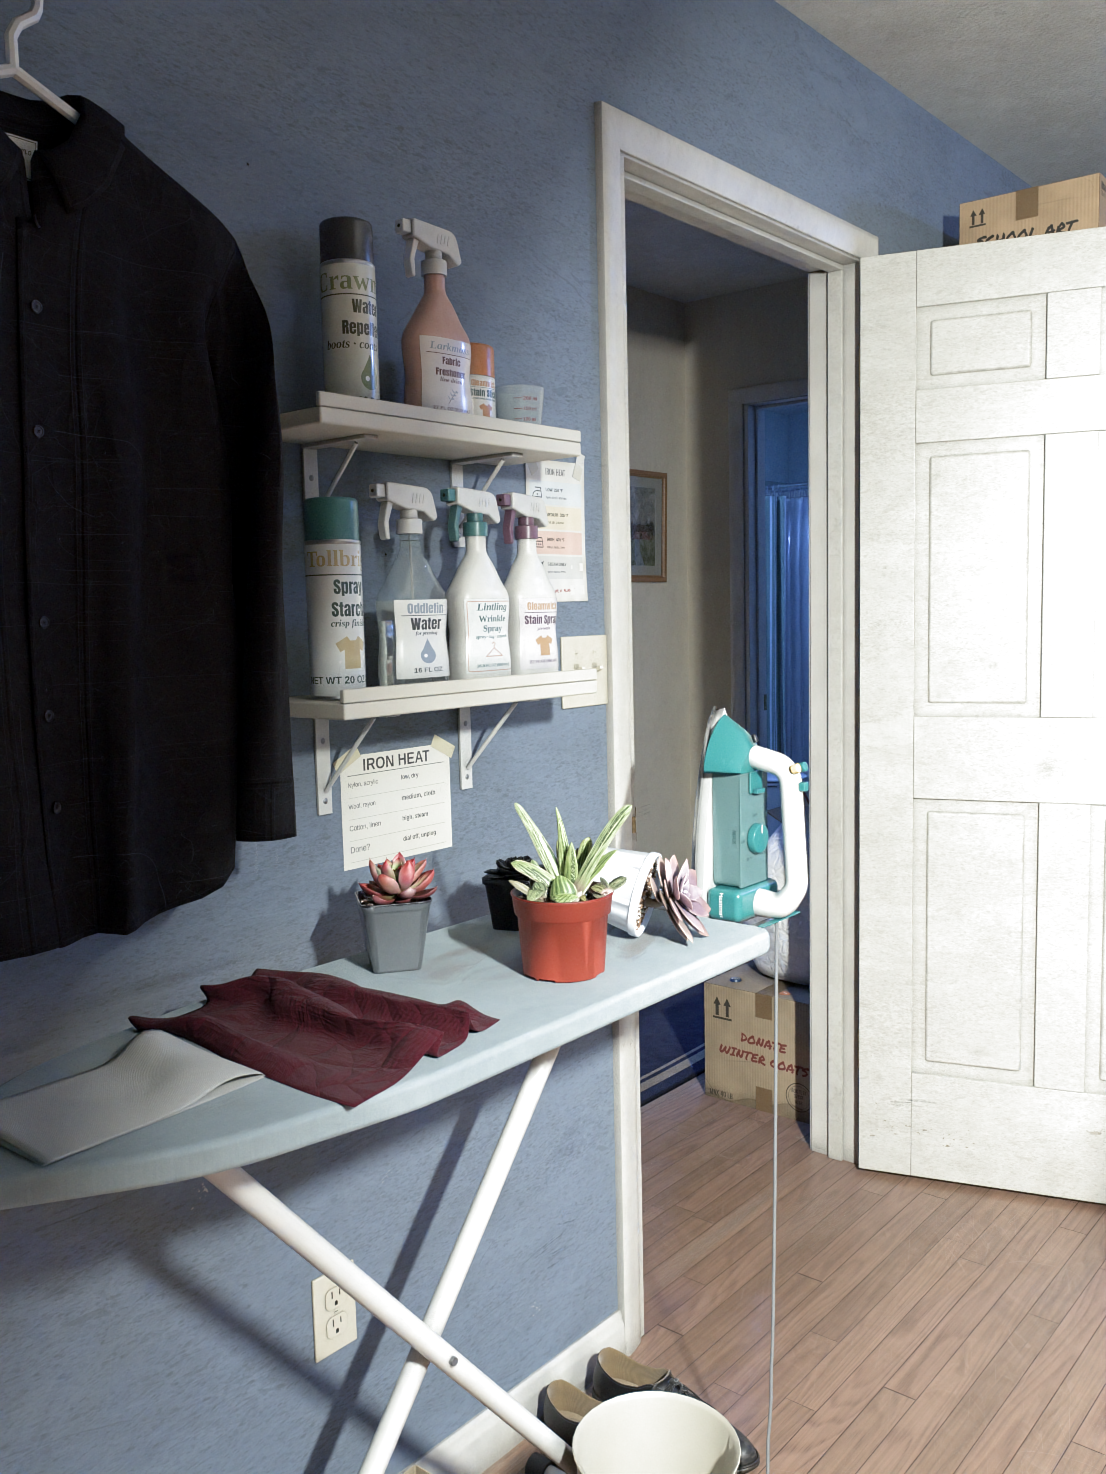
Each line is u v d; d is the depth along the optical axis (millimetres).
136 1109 1034
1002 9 2356
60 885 1115
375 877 1434
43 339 1078
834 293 2646
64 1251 1317
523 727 1851
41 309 1072
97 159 1097
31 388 1071
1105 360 2426
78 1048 1197
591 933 1367
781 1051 3079
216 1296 1471
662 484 4485
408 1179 1710
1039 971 2585
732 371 4472
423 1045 1132
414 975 1412
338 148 1529
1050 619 2505
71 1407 1332
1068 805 2529
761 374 4396
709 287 4363
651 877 1508
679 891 1519
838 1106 2828
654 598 4523
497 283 1761
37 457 1082
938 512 2569
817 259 2551
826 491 2714
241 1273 1498
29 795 1084
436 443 1527
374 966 1419
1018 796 2564
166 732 1208
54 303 1084
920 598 2607
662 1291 2317
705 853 1667
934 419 2549
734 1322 2211
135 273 1152
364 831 1615
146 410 1173
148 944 1377
